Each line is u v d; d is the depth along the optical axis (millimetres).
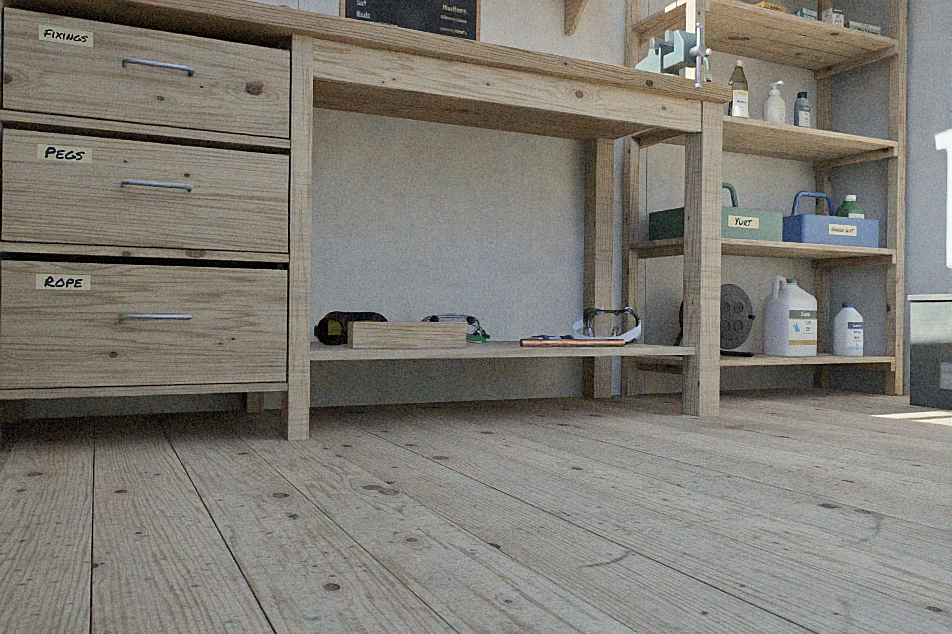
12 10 1452
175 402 2120
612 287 2640
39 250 1477
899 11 2815
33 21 1467
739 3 2494
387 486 1246
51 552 888
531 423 1991
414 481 1287
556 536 976
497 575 827
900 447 1680
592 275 2624
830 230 2737
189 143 1639
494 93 1884
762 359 2546
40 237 1474
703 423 2028
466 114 2333
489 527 1014
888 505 1156
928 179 2786
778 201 3057
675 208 2588
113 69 1525
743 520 1062
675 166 2841
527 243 2581
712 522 1050
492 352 1902
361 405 2340
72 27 1495
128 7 1538
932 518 1083
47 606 726
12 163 1454
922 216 2804
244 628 682
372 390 2357
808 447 1670
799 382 3112
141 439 1676
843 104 3107
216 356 1610
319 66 1702
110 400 2052
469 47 1816
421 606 736
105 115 1520
